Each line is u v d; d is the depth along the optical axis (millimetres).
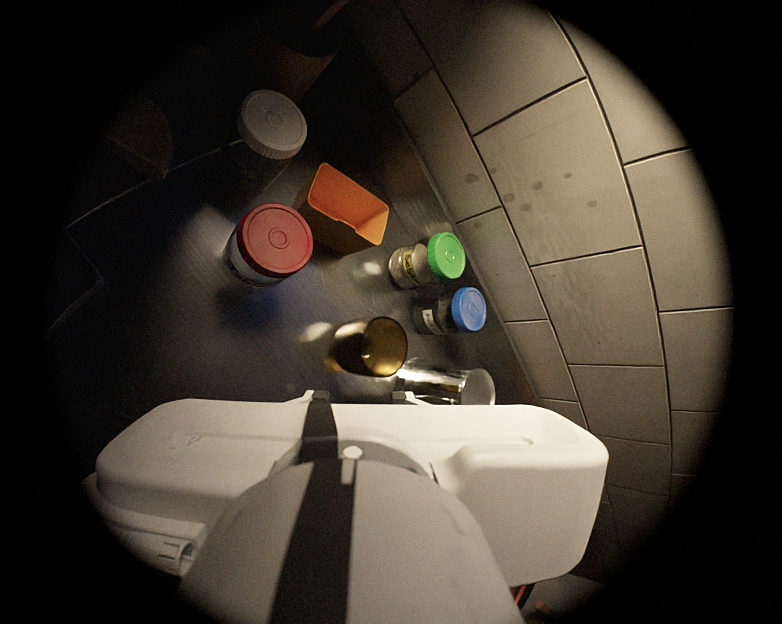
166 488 82
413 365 494
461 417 142
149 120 271
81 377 249
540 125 318
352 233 372
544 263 426
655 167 271
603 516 738
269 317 372
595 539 850
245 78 304
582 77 262
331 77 417
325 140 437
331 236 394
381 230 400
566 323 463
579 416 569
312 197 415
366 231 429
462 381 403
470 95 341
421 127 405
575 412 570
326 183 382
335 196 404
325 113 439
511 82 306
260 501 58
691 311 329
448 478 91
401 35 336
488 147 370
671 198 277
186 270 317
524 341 540
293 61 278
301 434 120
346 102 431
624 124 265
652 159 268
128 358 277
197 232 326
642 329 387
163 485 83
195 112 325
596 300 408
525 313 501
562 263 407
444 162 420
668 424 444
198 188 327
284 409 143
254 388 355
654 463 513
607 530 772
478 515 88
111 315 270
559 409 593
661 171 269
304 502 53
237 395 342
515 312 512
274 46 260
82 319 253
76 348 248
